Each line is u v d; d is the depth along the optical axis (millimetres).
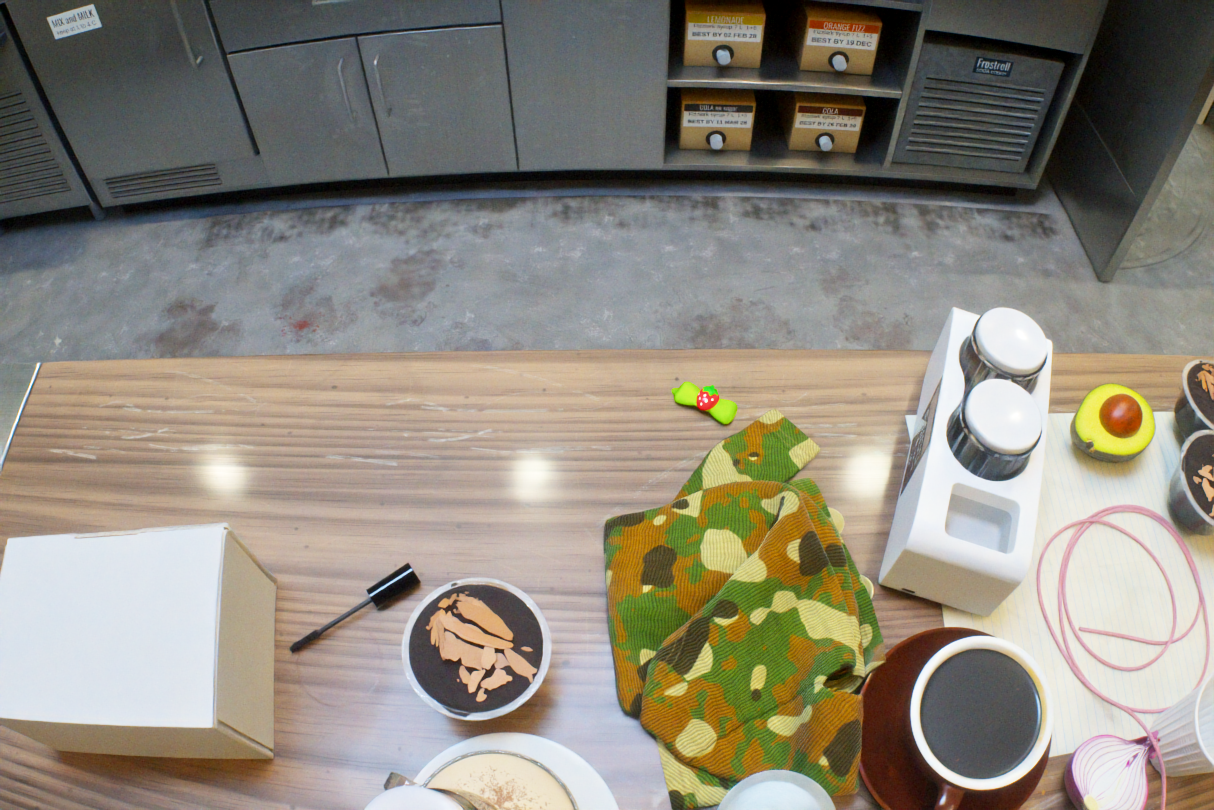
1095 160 1940
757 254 2031
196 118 1851
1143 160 1705
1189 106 1472
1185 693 508
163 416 670
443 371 693
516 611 512
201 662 446
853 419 661
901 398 672
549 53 1769
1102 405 618
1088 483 619
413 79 1816
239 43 1685
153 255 2091
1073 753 464
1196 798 458
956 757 441
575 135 1971
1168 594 557
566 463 642
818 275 1991
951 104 1910
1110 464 629
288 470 639
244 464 642
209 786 491
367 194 2187
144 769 494
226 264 2054
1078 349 1861
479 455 647
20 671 432
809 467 637
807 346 1867
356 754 512
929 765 436
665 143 2122
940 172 2073
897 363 693
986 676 469
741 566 543
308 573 589
